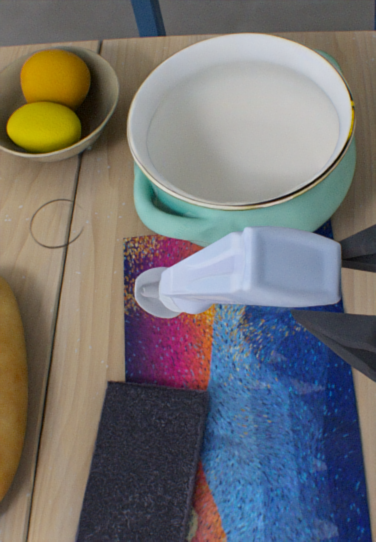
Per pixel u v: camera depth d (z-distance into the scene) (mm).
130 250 877
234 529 728
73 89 901
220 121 924
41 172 944
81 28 2098
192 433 757
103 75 931
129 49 1016
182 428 760
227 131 919
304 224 794
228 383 794
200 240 793
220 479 751
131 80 991
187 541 724
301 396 779
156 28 1350
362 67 957
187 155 910
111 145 949
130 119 818
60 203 920
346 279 832
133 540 717
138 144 807
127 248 879
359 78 950
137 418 770
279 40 846
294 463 749
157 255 870
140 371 812
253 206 751
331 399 773
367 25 1984
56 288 870
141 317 839
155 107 852
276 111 916
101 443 764
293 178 878
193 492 749
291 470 747
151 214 787
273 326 816
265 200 751
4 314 813
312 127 898
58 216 912
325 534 715
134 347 825
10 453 754
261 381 791
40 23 2129
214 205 756
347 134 775
